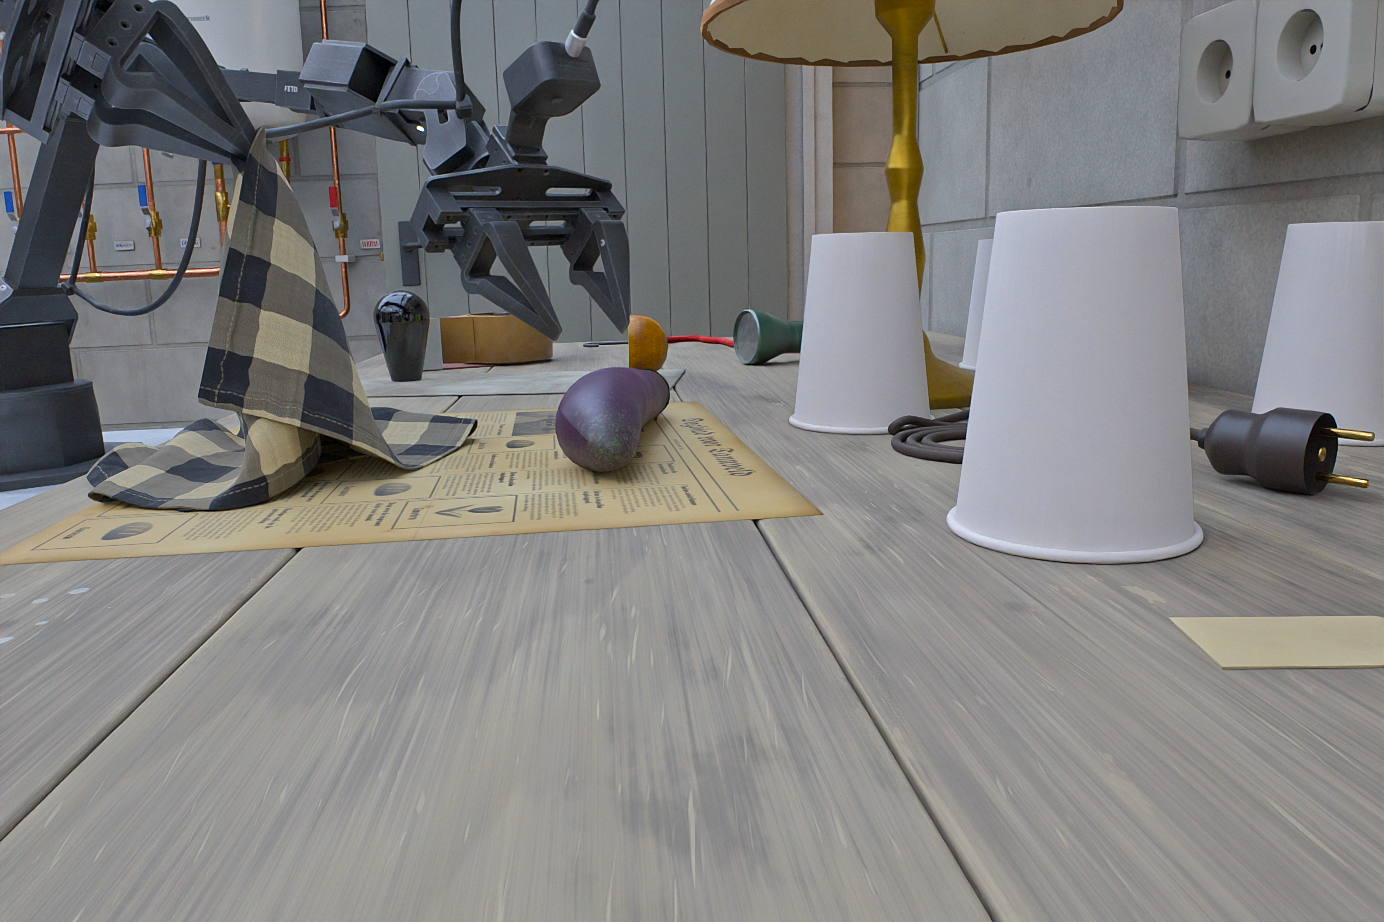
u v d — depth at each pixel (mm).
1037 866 160
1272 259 659
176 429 1158
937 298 1344
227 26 1994
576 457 459
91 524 404
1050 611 277
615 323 651
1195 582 296
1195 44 652
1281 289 523
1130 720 210
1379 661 232
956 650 251
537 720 219
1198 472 445
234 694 236
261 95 727
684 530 373
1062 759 195
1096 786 184
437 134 659
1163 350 315
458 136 654
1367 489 404
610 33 2242
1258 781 183
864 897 154
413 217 614
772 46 766
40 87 445
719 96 2292
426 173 2267
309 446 463
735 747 204
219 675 247
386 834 175
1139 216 308
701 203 2337
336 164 2326
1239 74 608
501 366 1022
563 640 266
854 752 201
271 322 451
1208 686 225
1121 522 317
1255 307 679
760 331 936
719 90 2289
